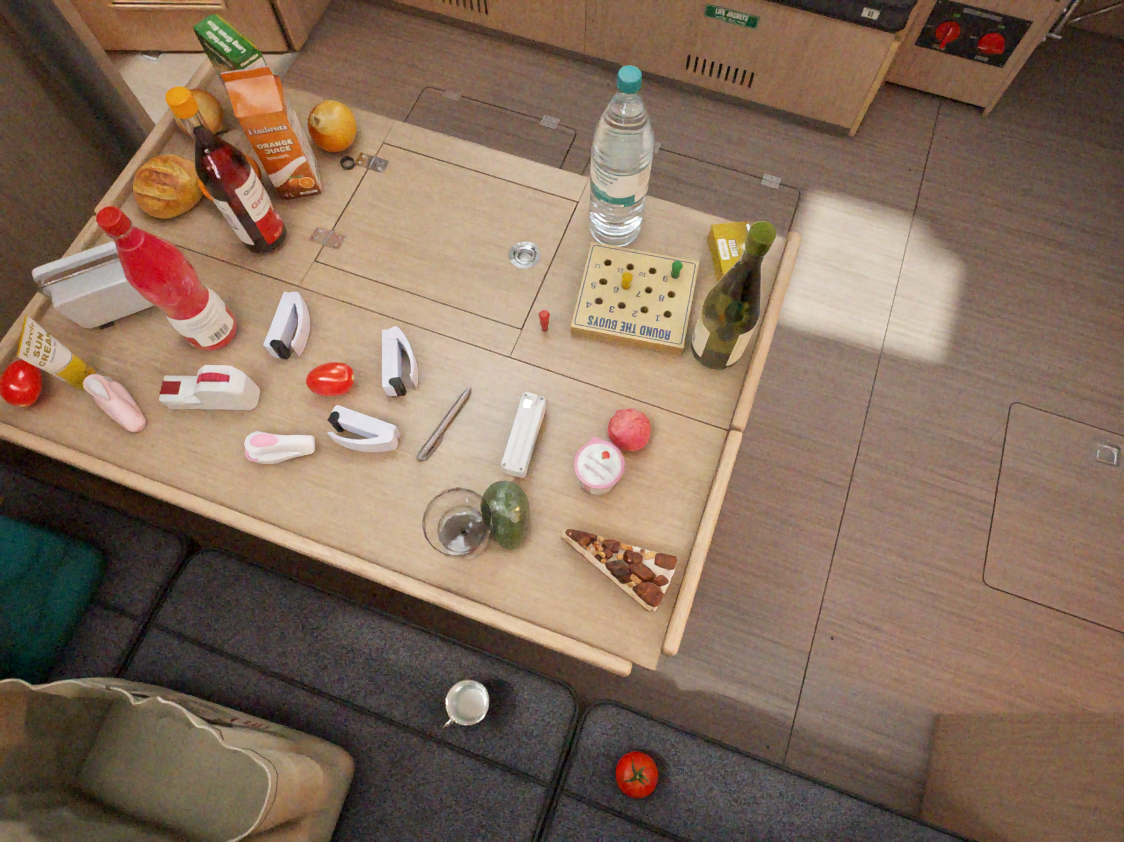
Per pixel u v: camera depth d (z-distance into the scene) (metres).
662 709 1.632
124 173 1.238
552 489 1.067
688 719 1.625
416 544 1.037
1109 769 1.077
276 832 0.954
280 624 1.247
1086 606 1.722
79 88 1.539
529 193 1.257
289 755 0.955
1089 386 1.929
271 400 1.114
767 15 1.971
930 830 1.160
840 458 1.850
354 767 1.164
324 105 1.235
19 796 1.011
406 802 1.146
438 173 1.271
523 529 1.009
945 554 1.764
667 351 1.145
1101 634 1.699
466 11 2.310
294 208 1.242
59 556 1.169
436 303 1.177
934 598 1.726
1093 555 1.766
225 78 1.049
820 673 1.663
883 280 2.042
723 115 2.251
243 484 1.067
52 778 1.095
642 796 1.119
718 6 1.998
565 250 1.216
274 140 1.126
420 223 1.233
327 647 1.235
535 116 2.243
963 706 1.640
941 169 2.183
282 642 1.234
